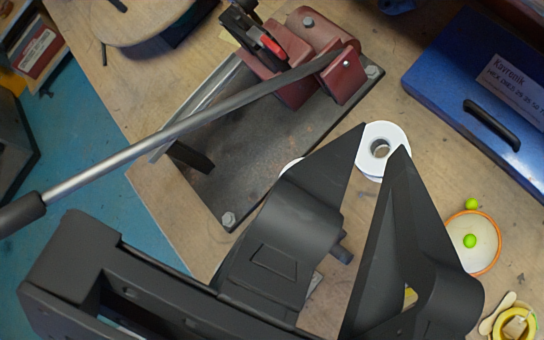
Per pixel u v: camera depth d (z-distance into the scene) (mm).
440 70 532
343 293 547
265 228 105
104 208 1927
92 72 995
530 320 410
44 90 2285
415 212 138
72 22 1108
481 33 521
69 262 87
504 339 427
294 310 101
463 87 514
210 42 861
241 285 99
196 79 847
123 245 97
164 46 913
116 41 777
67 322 80
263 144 639
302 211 106
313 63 521
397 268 153
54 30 2088
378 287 148
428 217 139
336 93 572
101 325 78
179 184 694
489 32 517
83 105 2193
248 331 94
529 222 474
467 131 505
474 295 111
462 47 528
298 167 128
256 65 581
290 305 100
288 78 505
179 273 99
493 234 425
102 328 78
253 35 496
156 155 559
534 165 453
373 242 156
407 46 604
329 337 537
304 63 521
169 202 693
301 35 599
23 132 2201
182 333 112
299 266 107
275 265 104
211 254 637
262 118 652
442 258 127
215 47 852
